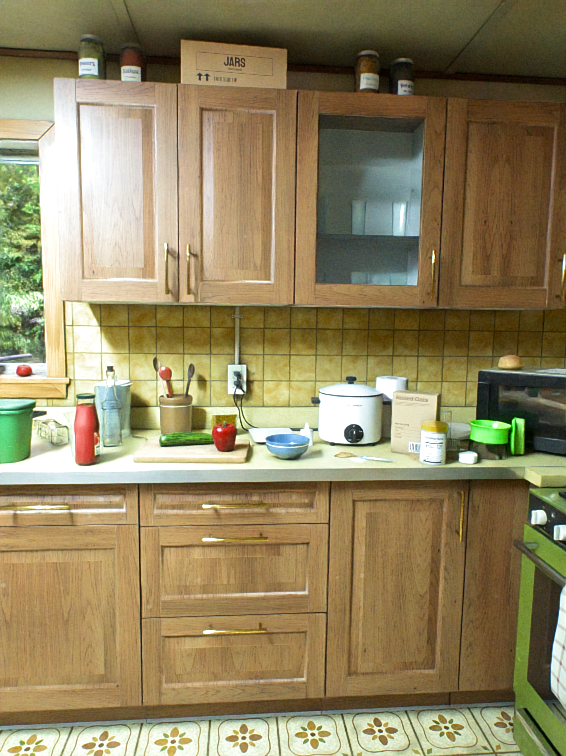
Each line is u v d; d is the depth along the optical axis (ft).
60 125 5.705
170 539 5.484
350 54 6.544
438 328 7.417
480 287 6.290
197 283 6.012
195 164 5.864
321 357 7.331
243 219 5.977
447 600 5.818
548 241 6.303
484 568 5.811
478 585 5.828
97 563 5.453
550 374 6.083
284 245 6.043
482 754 5.547
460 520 5.580
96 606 5.505
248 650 5.698
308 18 5.774
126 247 5.908
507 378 6.277
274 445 5.615
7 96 6.626
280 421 7.309
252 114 5.877
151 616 5.562
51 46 6.457
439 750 5.591
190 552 5.534
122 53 6.110
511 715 6.103
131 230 5.892
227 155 5.884
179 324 7.119
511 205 6.208
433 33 6.038
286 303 6.120
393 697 6.134
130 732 5.773
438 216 6.149
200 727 5.858
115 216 5.861
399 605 5.782
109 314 7.031
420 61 6.695
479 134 6.084
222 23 5.897
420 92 7.030
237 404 7.312
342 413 6.272
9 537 5.345
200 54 5.843
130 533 5.442
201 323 7.140
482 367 7.534
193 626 5.613
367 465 5.541
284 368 7.304
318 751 5.556
